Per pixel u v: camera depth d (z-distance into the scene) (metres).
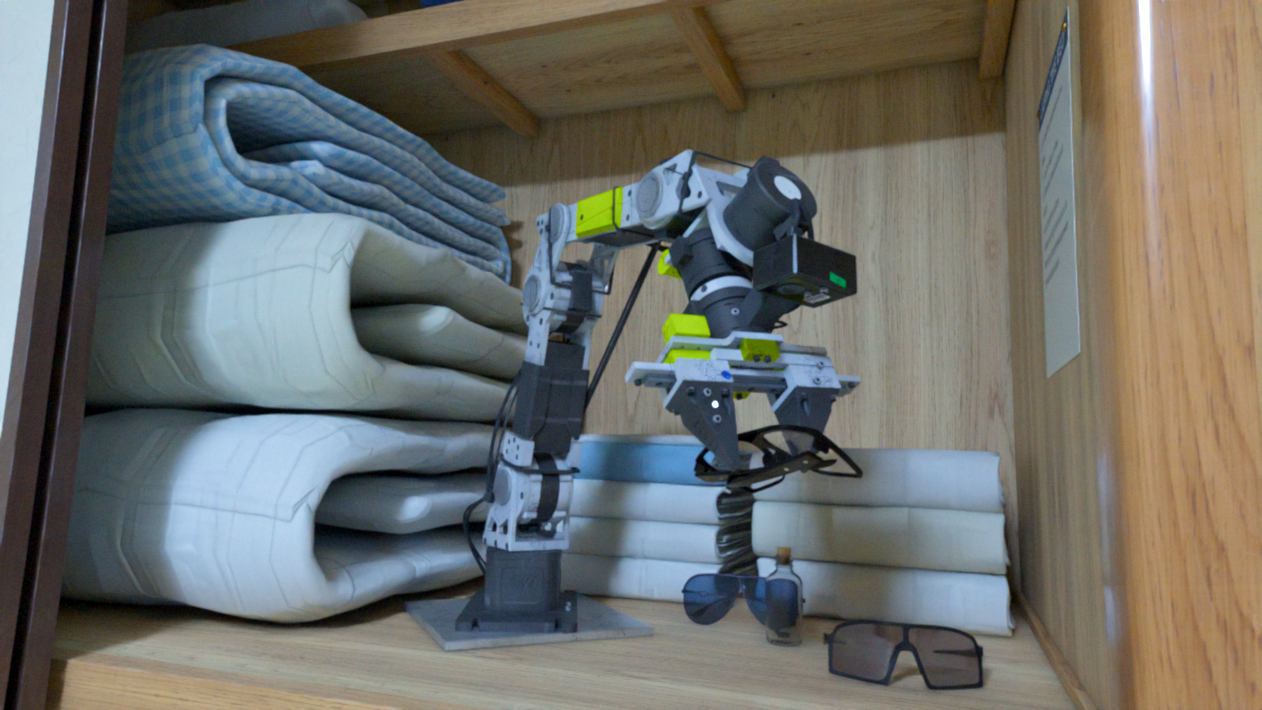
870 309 1.355
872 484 1.003
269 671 0.717
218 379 0.928
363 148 1.179
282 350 0.879
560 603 0.962
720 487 1.102
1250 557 0.372
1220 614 0.373
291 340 0.874
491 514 0.957
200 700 0.685
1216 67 0.403
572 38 1.317
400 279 1.013
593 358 1.524
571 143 1.603
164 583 0.891
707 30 1.235
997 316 1.284
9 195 0.748
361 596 0.904
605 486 1.147
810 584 1.020
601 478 1.158
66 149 0.746
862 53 1.341
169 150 0.929
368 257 0.936
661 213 0.721
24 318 0.717
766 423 1.391
